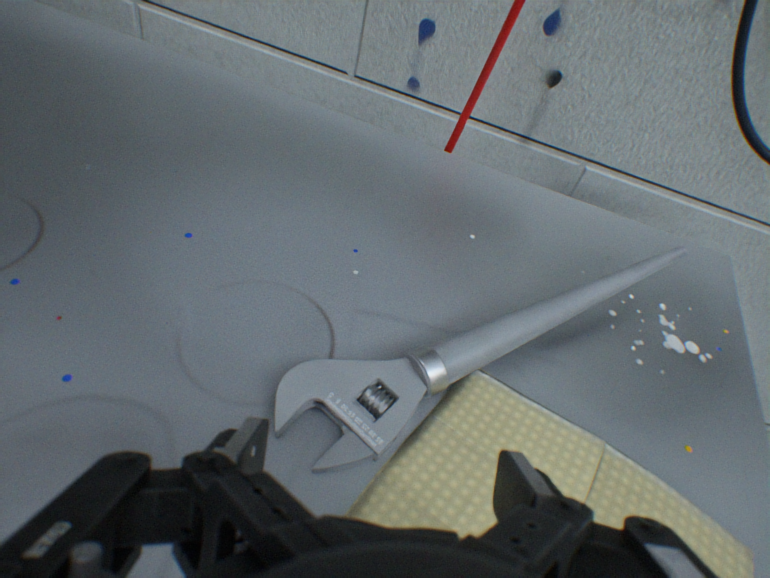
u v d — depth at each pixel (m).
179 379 0.255
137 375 0.253
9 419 0.227
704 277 0.392
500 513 0.172
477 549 0.097
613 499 0.256
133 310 0.276
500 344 0.278
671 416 0.299
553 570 0.116
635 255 0.394
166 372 0.256
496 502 0.179
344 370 0.259
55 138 0.355
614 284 0.315
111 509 0.109
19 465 0.216
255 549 0.099
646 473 0.270
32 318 0.262
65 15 0.466
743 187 0.441
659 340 0.338
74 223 0.308
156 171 0.352
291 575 0.058
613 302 0.354
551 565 0.109
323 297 0.308
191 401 0.249
